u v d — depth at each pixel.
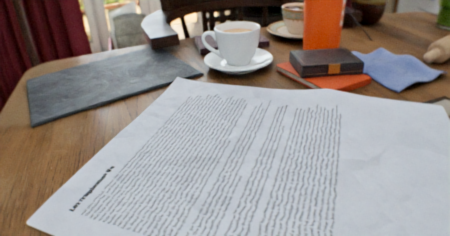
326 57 0.509
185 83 0.518
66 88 0.525
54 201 0.295
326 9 0.547
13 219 0.277
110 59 0.640
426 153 0.323
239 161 0.339
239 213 0.275
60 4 1.397
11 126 0.433
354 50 0.631
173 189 0.306
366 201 0.276
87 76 0.566
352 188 0.292
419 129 0.361
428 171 0.302
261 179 0.312
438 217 0.253
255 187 0.303
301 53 0.530
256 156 0.345
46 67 0.647
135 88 0.506
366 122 0.387
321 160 0.332
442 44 0.534
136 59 0.629
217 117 0.421
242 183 0.309
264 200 0.288
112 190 0.308
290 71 0.518
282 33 0.720
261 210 0.277
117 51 0.702
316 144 0.357
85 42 1.551
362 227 0.251
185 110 0.441
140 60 0.622
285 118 0.409
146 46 0.721
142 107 0.460
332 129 0.381
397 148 0.337
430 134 0.351
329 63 0.486
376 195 0.282
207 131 0.393
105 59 0.643
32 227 0.269
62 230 0.264
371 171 0.311
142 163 0.342
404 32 0.740
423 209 0.263
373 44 0.661
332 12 0.549
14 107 0.487
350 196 0.283
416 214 0.258
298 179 0.310
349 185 0.296
